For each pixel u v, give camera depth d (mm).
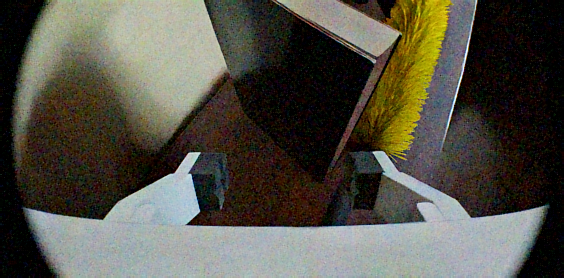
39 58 146
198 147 309
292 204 273
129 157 278
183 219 83
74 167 215
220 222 267
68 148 201
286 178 287
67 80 175
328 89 130
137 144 281
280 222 265
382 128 261
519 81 1314
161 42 245
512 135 1154
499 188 1035
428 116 318
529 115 1205
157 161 329
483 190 1036
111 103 225
